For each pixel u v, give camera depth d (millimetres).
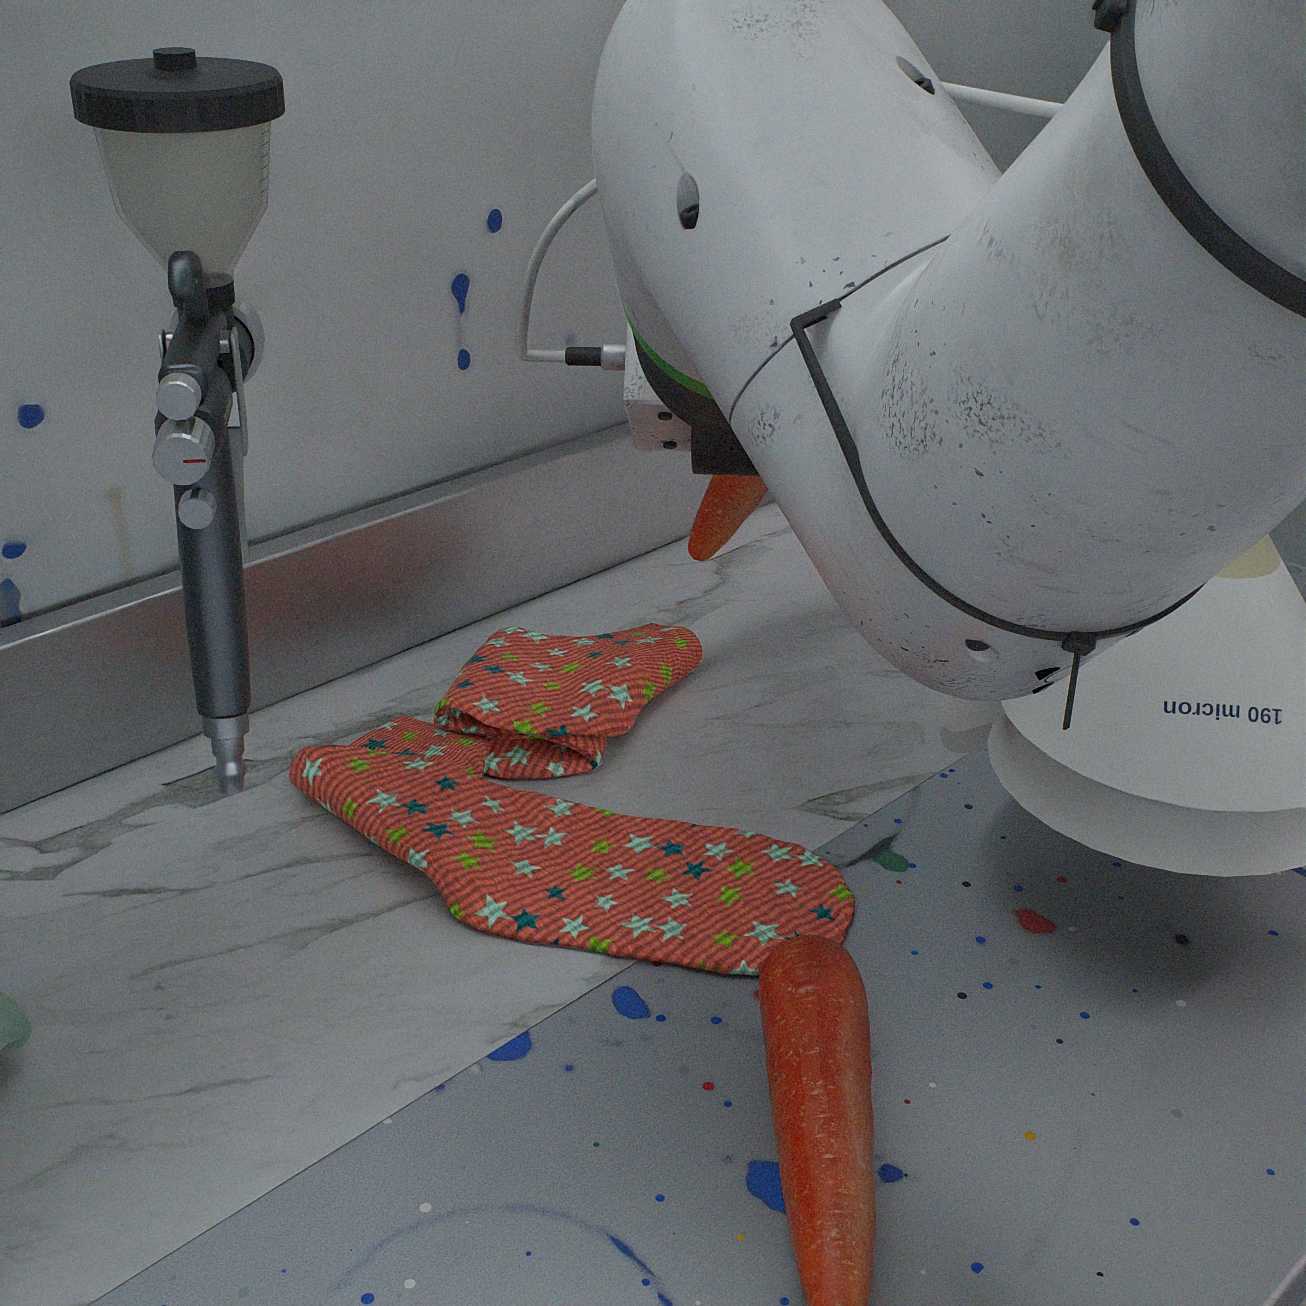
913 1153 534
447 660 820
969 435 340
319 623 779
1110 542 339
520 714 731
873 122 417
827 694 798
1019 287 310
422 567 814
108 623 694
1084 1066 572
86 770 714
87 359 677
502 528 844
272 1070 560
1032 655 409
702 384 539
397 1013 587
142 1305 475
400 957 615
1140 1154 536
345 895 648
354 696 786
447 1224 504
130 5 634
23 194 632
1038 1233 506
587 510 887
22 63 613
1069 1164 531
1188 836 594
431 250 785
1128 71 256
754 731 766
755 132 418
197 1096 549
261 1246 495
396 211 761
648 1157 530
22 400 663
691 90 424
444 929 630
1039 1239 504
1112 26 263
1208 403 289
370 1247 495
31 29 610
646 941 619
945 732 697
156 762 730
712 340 439
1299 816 602
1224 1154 537
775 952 569
